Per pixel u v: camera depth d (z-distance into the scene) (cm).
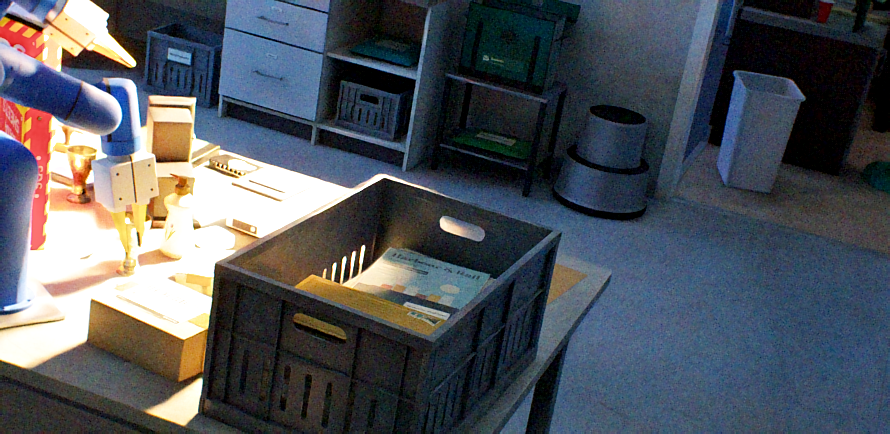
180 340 222.7
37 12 267.4
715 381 435.1
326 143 596.8
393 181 257.1
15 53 219.3
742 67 683.1
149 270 265.4
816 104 674.4
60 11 268.2
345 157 585.4
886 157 729.1
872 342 487.0
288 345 207.0
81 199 291.5
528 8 571.8
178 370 224.9
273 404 211.5
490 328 223.9
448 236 255.2
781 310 501.2
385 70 570.3
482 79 571.8
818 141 679.3
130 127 239.2
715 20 573.7
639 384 423.9
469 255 254.3
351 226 250.3
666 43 579.3
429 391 200.0
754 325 483.7
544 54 557.5
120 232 247.2
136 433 312.4
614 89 594.3
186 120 291.1
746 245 562.2
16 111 261.1
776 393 434.5
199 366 229.0
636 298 489.1
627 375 428.5
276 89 590.6
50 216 282.7
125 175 241.6
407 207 257.5
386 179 257.7
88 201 292.6
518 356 247.1
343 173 565.3
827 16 670.2
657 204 593.9
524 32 558.7
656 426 399.7
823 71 668.5
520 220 247.4
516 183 589.9
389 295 232.2
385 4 621.8
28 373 222.9
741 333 475.0
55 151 319.1
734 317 487.6
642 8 579.0
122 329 229.0
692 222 578.7
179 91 622.4
